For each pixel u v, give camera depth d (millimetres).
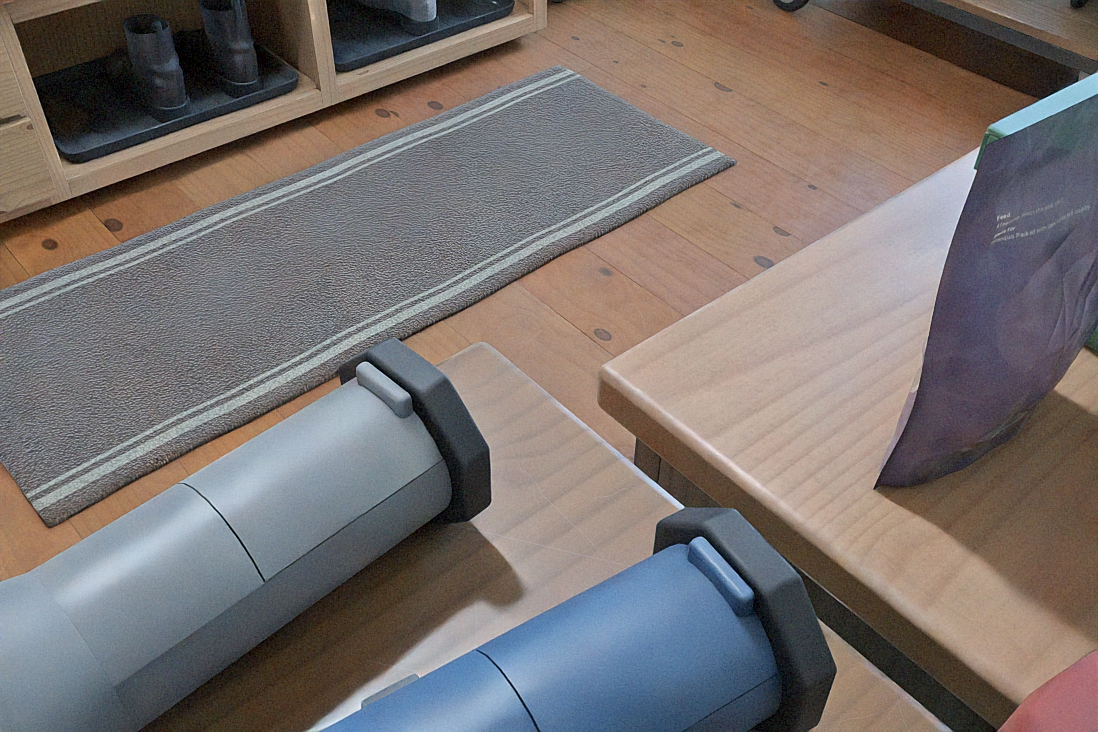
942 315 421
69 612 285
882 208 654
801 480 492
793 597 285
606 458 406
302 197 2113
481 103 2392
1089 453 506
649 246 2021
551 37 2657
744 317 577
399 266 1958
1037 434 515
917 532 471
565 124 2337
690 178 2176
